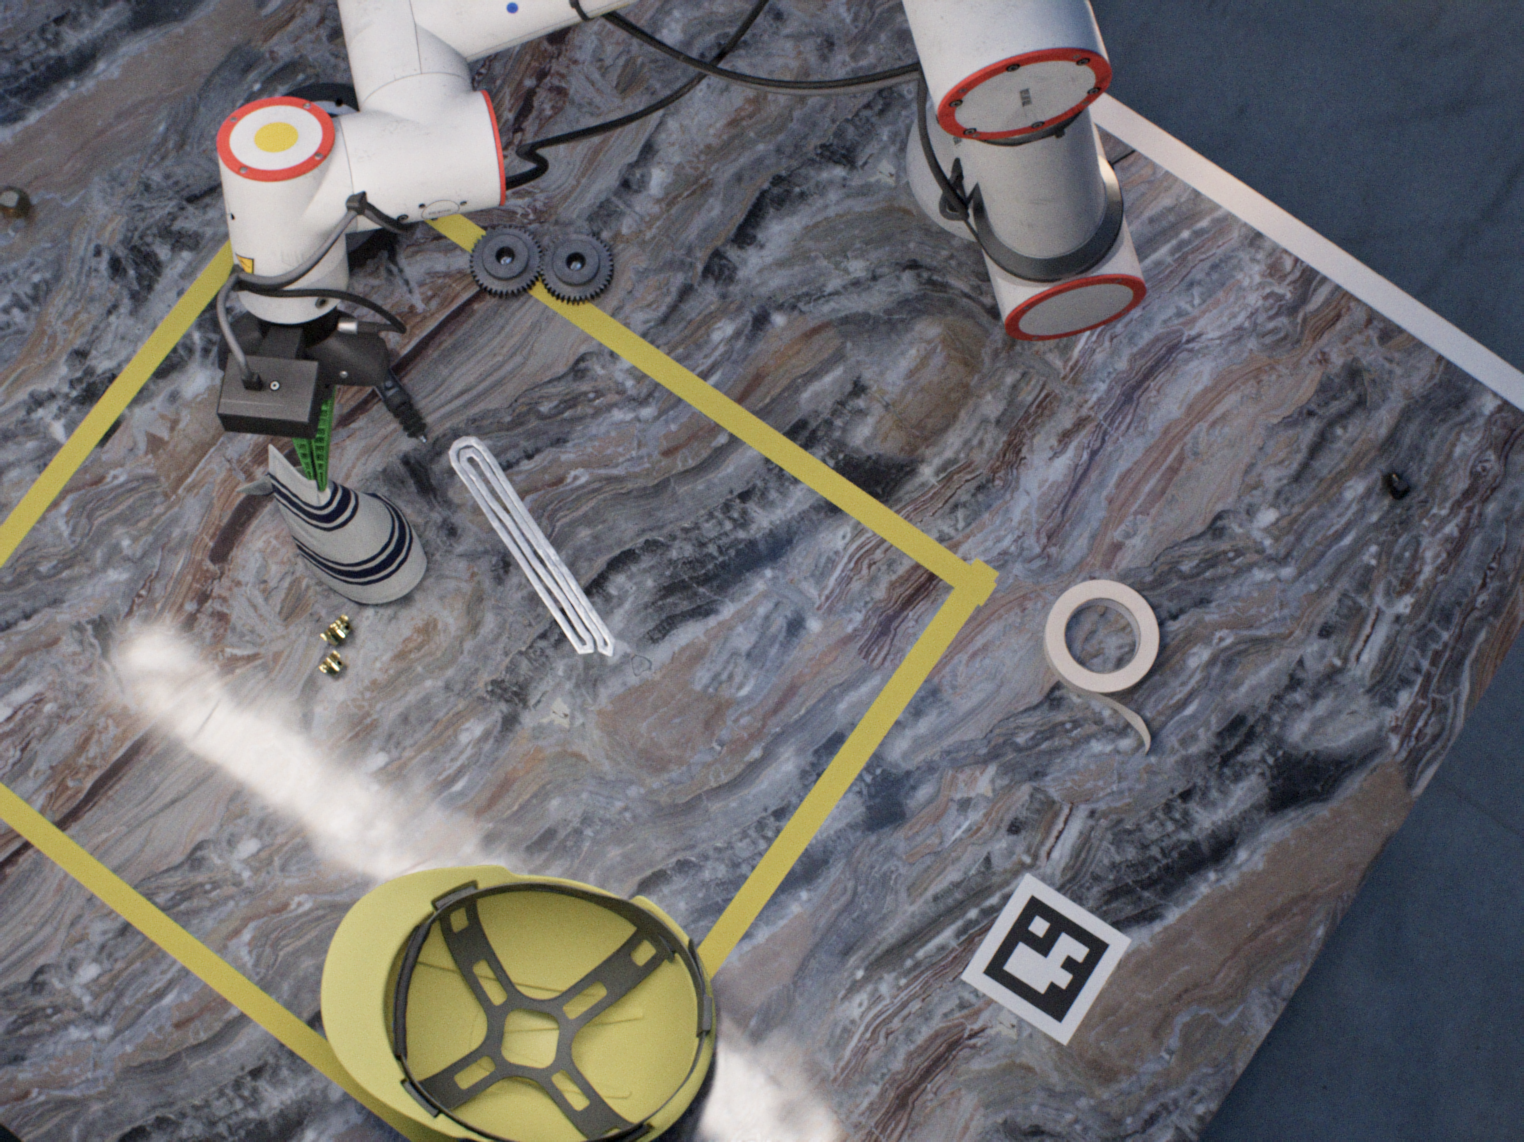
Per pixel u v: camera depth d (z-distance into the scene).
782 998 2.125
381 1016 1.967
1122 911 2.143
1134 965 2.132
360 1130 2.096
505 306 2.282
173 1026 2.118
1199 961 2.132
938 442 2.249
